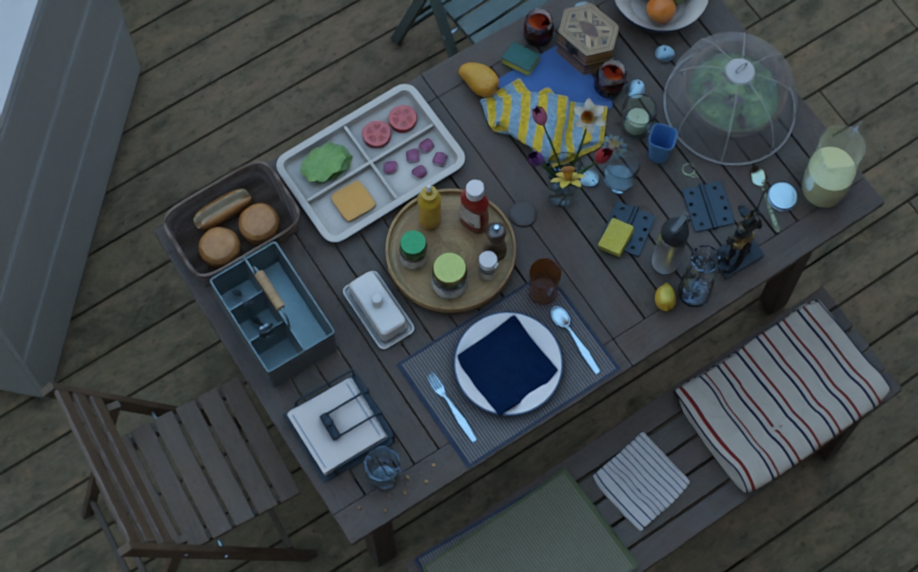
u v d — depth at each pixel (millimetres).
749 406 4181
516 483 4577
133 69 4962
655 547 4054
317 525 4528
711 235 4049
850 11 5152
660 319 3967
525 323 3941
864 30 5126
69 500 4546
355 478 3826
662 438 4159
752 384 4202
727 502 4097
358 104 5012
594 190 4092
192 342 4724
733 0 5161
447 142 4111
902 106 5027
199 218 4029
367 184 4088
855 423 4181
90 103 4584
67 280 4645
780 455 4114
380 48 5086
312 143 4104
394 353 3931
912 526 4534
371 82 5041
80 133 4539
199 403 4182
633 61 4230
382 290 3927
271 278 3995
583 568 4025
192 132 4974
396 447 3845
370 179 4093
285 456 4601
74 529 4515
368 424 3822
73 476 4573
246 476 4100
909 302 4785
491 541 4049
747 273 4012
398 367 3915
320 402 3841
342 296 3984
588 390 3899
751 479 4072
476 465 3831
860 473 4591
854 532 4527
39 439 4611
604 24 4149
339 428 3818
